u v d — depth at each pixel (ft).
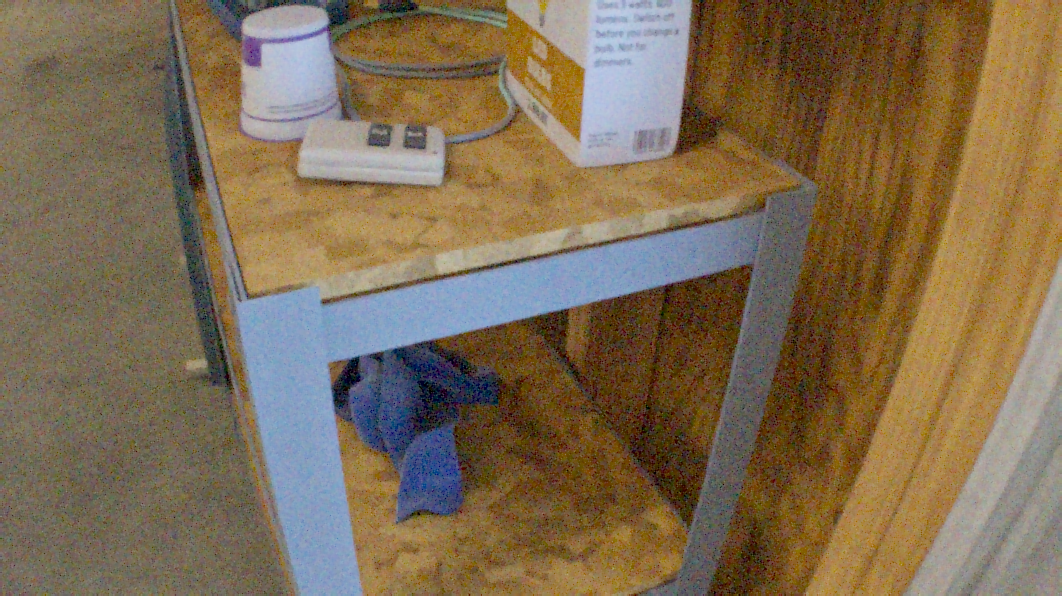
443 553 2.164
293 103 1.621
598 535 2.232
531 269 1.397
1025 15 1.055
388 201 1.455
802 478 2.292
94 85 9.162
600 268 1.456
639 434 3.140
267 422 1.325
